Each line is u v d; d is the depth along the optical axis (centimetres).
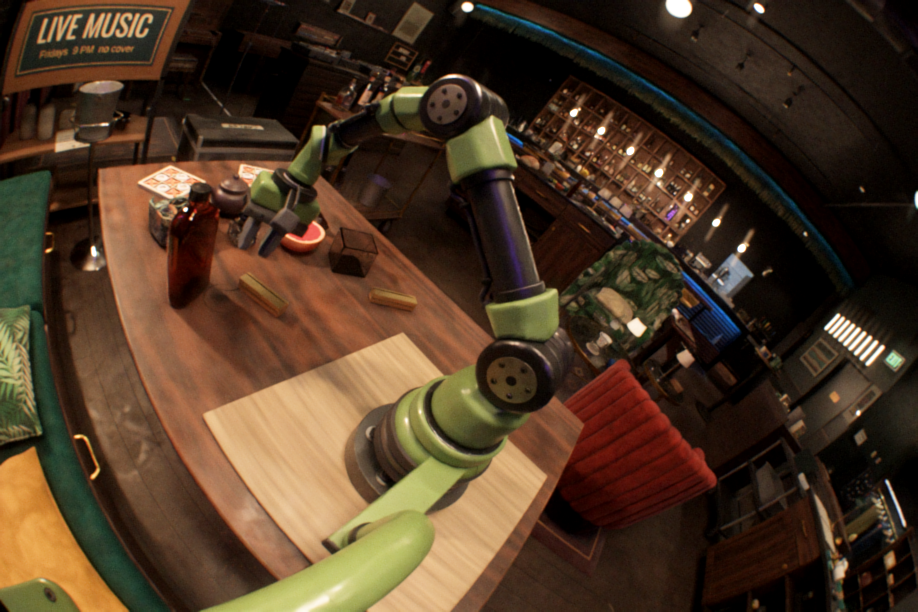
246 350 46.0
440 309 82.6
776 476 173.1
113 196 45.6
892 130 87.5
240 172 76.9
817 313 387.8
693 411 328.5
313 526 31.9
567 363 30.5
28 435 21.4
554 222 291.8
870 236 233.7
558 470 61.8
